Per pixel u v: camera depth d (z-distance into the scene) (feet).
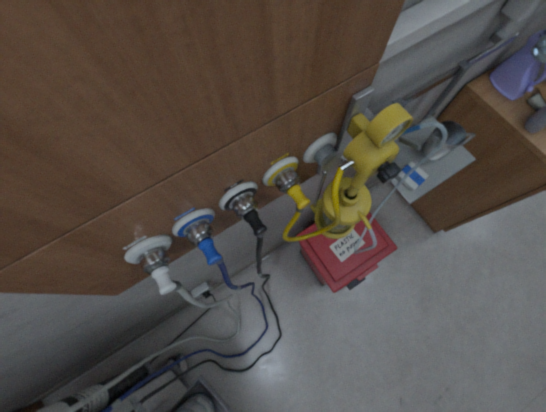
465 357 5.097
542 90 3.416
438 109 3.962
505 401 4.853
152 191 1.109
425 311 5.379
